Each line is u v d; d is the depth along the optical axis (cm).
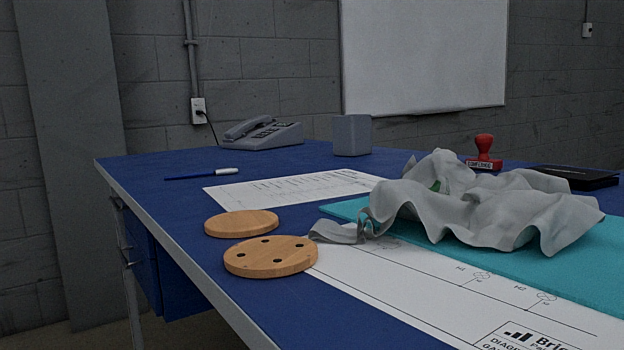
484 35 296.1
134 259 124.0
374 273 35.6
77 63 160.3
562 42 347.9
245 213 53.2
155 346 159.9
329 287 33.6
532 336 25.4
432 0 266.6
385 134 263.4
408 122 271.9
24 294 174.7
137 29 182.9
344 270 36.6
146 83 187.8
